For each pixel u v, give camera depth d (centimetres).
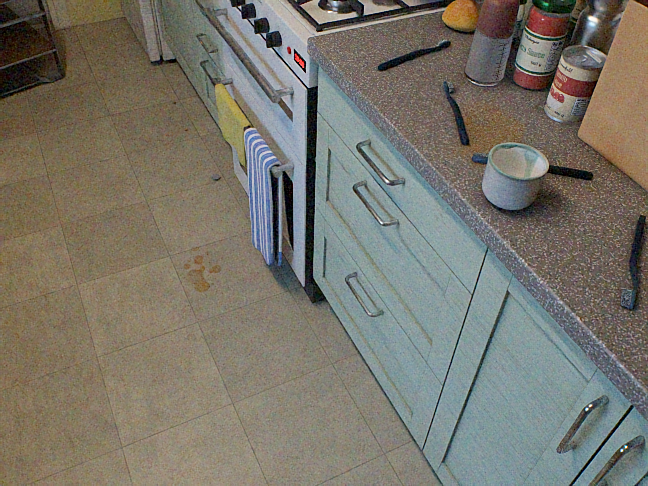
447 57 120.9
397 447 159.3
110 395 167.3
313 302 189.6
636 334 74.1
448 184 93.5
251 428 161.8
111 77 282.9
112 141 248.3
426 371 127.0
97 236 210.1
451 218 100.3
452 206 94.1
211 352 178.3
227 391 169.4
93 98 270.1
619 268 81.9
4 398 165.5
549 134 103.3
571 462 89.9
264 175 158.4
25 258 201.9
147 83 280.0
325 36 125.4
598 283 79.8
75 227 212.8
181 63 259.0
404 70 116.7
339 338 183.2
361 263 141.9
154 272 199.3
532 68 109.8
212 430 161.1
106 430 160.0
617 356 71.8
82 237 209.5
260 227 180.3
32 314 185.8
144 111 264.0
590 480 87.0
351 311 160.3
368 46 123.0
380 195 122.0
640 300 78.0
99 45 303.9
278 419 163.9
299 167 153.3
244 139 166.0
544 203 90.7
